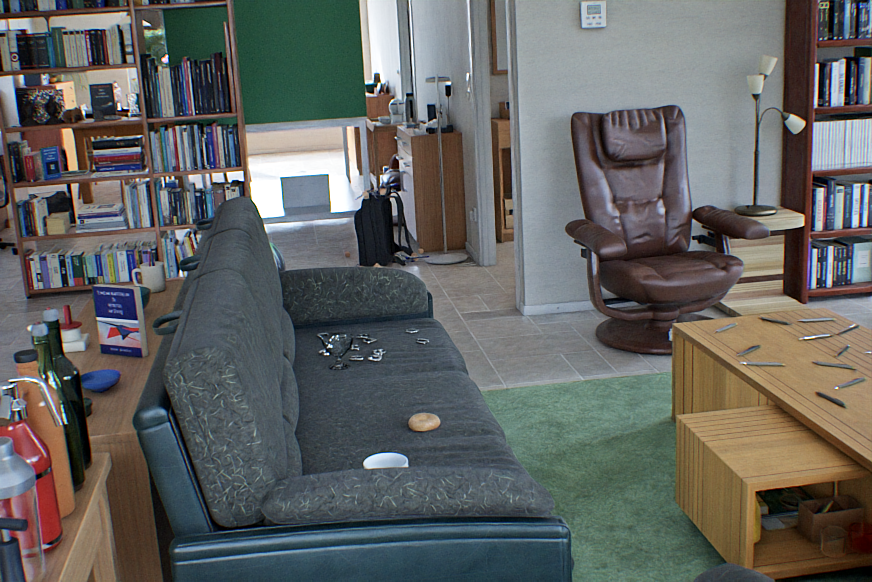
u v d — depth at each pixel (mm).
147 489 2354
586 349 4727
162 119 6094
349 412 2985
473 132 6285
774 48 5183
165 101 6084
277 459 2064
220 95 6124
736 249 5217
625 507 3160
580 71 5063
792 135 5190
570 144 5144
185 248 6307
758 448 2737
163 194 6210
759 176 5335
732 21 5118
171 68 6040
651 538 2962
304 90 7048
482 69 6153
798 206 5195
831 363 3208
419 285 3856
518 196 5248
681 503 3012
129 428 2340
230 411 1964
